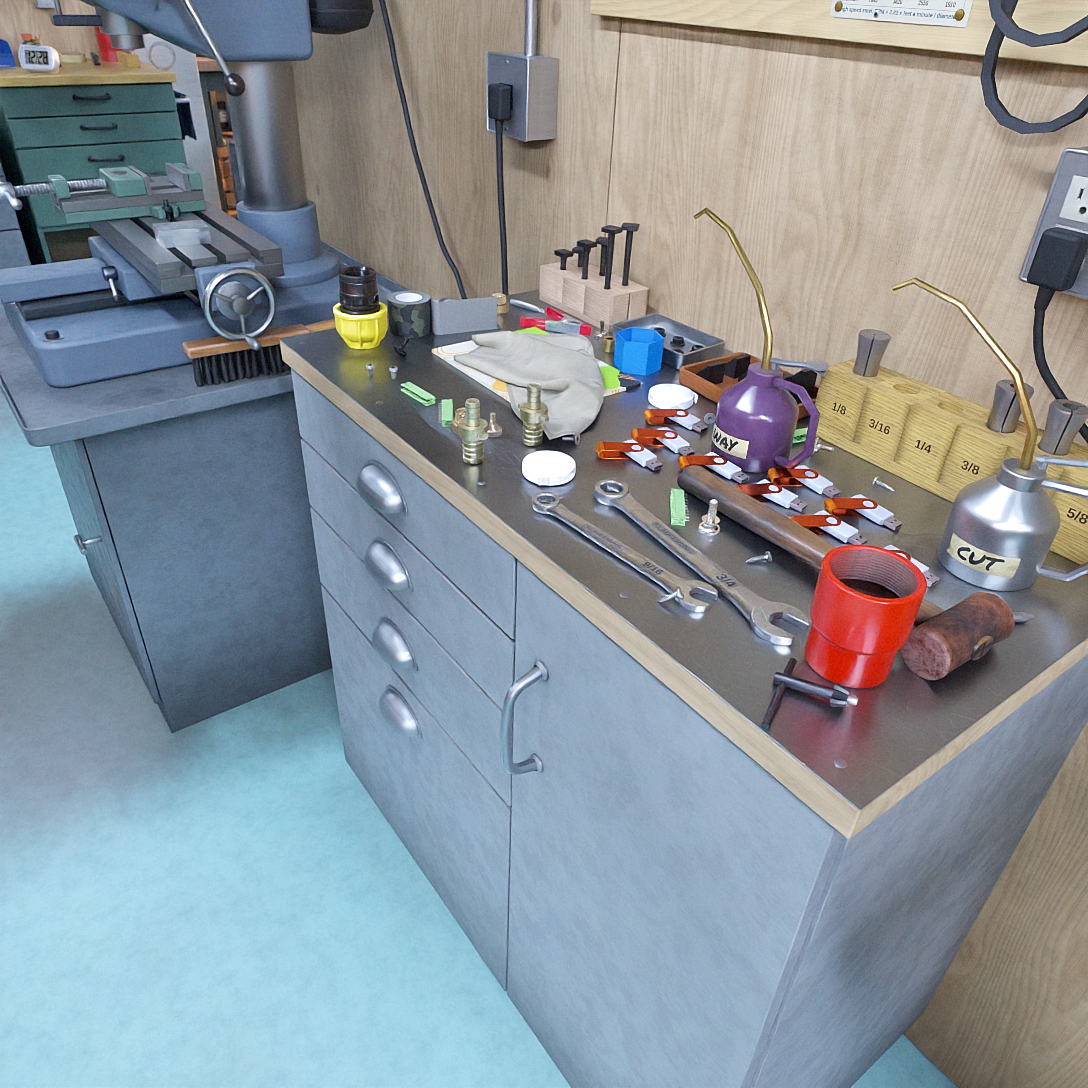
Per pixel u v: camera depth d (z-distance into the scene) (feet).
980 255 2.716
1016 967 3.482
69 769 5.343
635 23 3.556
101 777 5.303
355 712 4.505
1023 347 2.697
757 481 2.740
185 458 4.775
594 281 3.882
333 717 5.802
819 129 3.031
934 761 1.829
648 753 2.268
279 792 5.265
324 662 6.133
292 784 5.320
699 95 3.406
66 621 6.507
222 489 5.001
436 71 4.826
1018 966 3.472
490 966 3.978
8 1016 4.103
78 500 5.339
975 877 3.057
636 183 3.837
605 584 2.246
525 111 4.023
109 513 4.664
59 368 4.382
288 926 4.542
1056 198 2.345
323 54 5.848
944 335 2.894
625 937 2.727
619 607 2.168
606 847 2.638
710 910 2.262
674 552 2.356
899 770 1.757
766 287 3.434
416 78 5.012
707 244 3.613
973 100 2.590
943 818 2.292
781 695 1.900
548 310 3.946
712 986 2.378
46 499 7.917
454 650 3.135
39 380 4.525
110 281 4.645
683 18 3.270
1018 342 2.704
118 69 10.556
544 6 3.960
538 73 3.959
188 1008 4.169
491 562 2.667
